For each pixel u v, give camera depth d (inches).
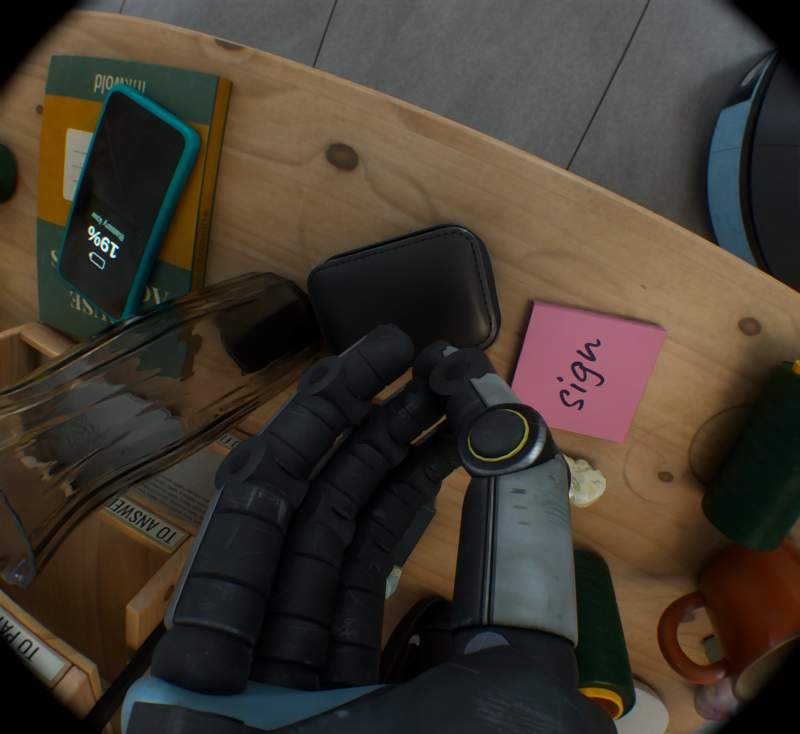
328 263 9.60
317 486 6.29
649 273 9.04
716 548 11.04
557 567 3.89
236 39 35.30
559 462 4.85
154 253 10.62
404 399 6.83
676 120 30.55
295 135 9.64
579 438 10.79
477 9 30.79
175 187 9.69
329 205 10.07
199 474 13.43
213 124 9.45
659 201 32.98
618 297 9.38
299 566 5.40
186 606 4.03
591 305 9.57
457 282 9.01
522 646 3.34
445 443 7.42
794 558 9.33
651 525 11.22
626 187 33.20
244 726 2.44
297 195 10.15
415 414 6.75
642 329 9.12
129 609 7.42
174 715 2.14
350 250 9.98
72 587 12.10
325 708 3.37
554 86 31.72
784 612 8.04
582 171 33.54
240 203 10.53
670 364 9.62
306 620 4.96
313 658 4.71
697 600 10.72
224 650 3.83
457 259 8.85
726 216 27.84
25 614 6.32
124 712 3.10
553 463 4.76
